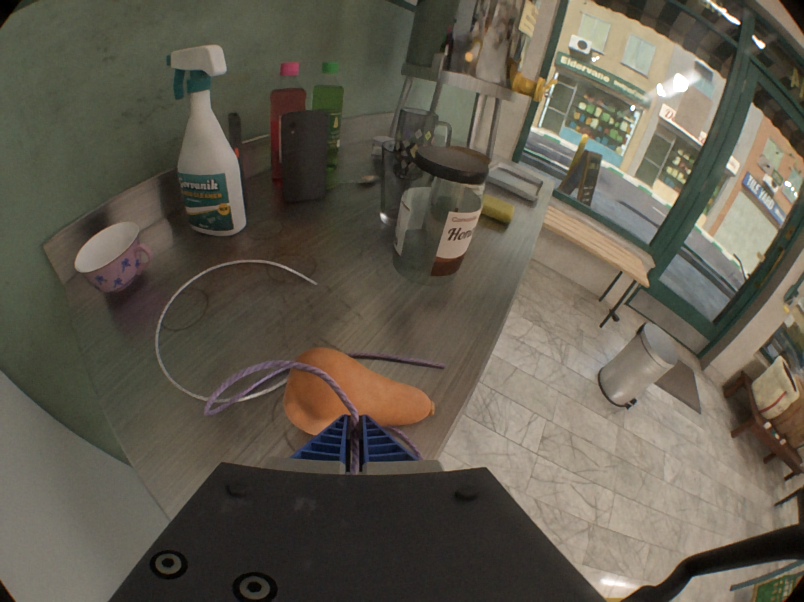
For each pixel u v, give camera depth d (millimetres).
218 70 219
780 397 712
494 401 1139
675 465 938
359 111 699
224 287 306
